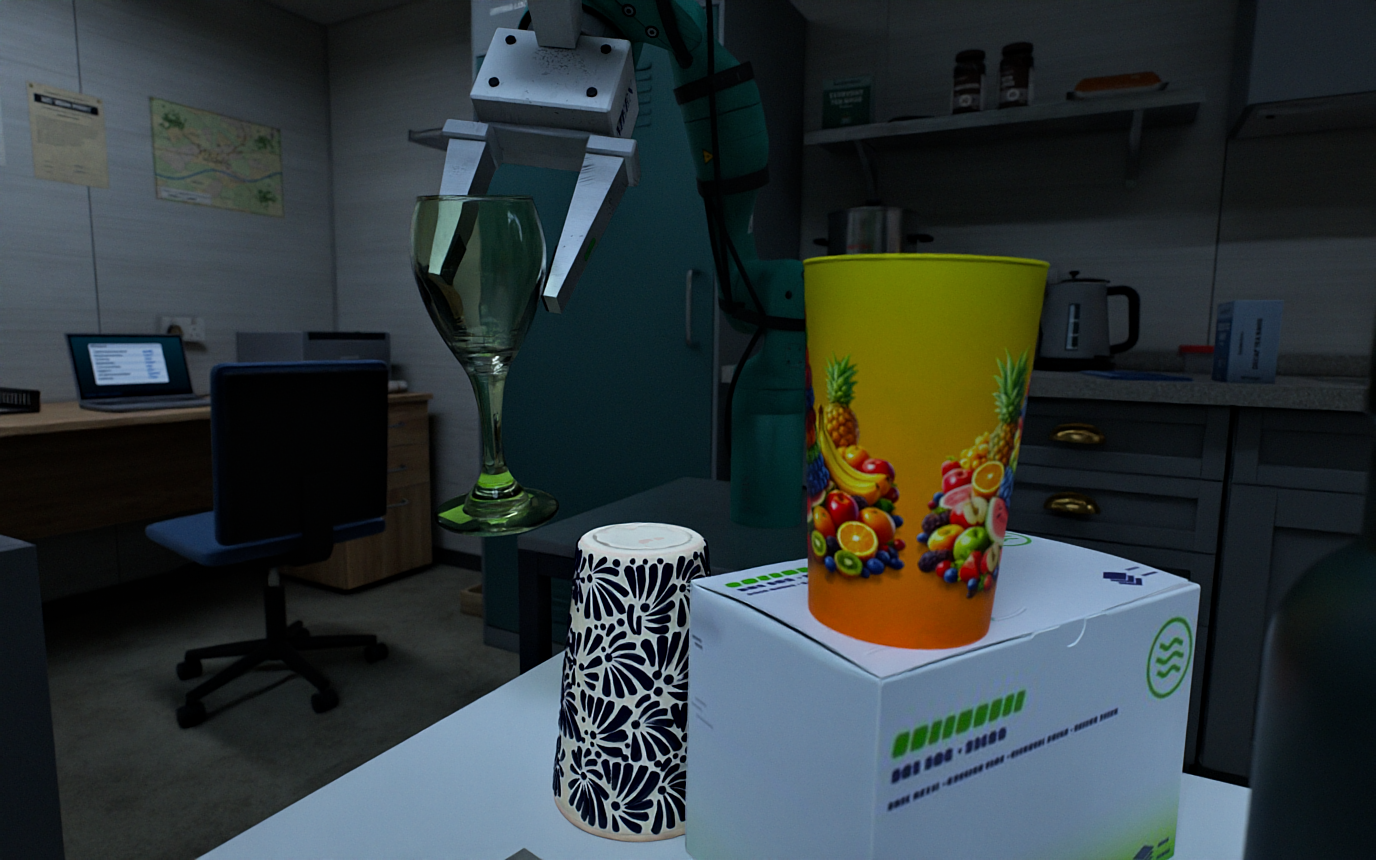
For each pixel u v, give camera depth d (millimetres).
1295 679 132
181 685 2099
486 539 2353
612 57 433
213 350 2953
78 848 1434
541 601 909
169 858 1410
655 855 341
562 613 2235
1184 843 353
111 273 2629
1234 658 1437
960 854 263
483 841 349
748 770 298
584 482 2151
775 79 2106
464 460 3130
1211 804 383
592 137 427
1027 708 273
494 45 441
